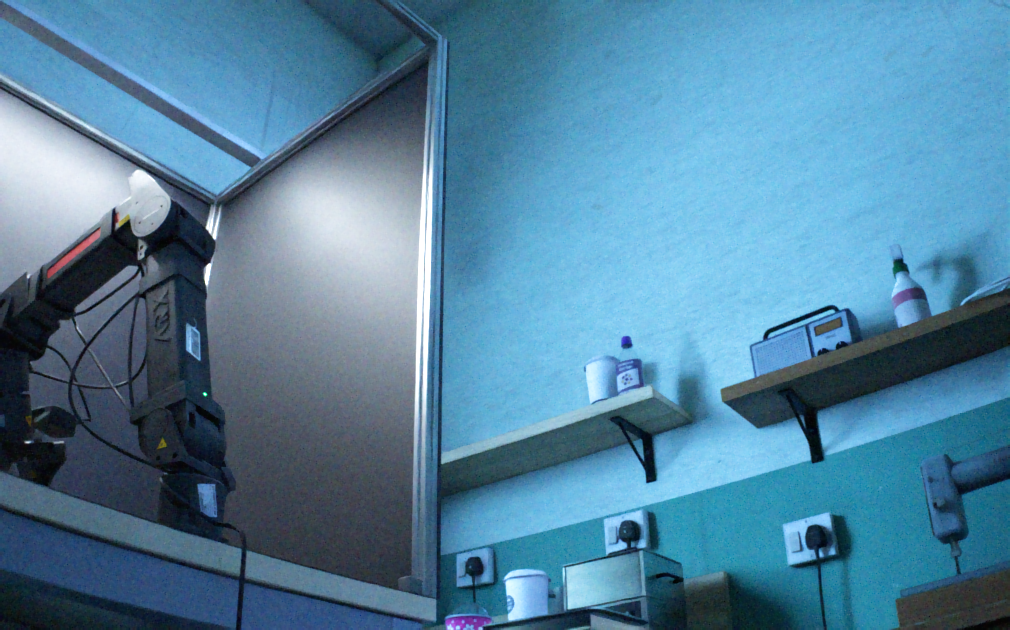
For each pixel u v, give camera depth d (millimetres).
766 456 1804
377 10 3289
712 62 2343
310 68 3129
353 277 1225
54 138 1364
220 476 771
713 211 2146
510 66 2918
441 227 1133
